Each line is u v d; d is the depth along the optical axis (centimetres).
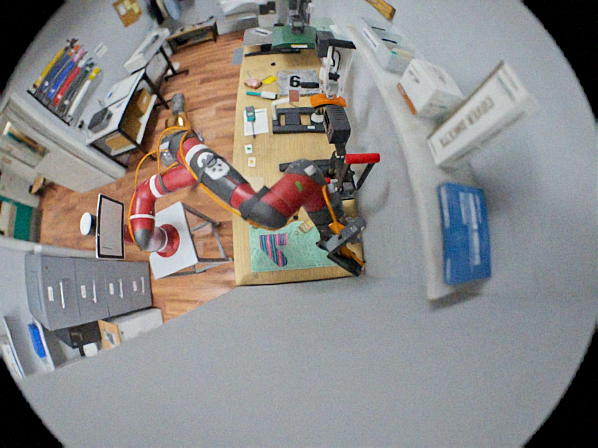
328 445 6.8
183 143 48.6
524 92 6.5
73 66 50.3
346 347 22.5
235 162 106.0
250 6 195.3
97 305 87.9
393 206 66.1
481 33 10.7
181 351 21.3
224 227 181.8
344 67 86.4
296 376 16.8
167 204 184.7
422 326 23.1
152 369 14.8
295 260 97.2
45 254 53.0
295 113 108.5
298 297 60.9
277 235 98.5
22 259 38.5
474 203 23.6
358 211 103.4
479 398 5.5
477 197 23.8
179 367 16.8
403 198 58.8
